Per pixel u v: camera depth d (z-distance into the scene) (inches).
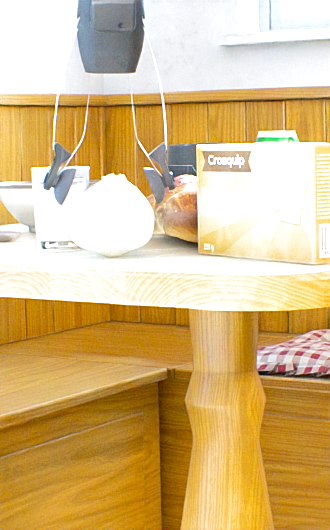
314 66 105.99
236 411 64.82
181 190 57.07
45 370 93.79
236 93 108.59
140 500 92.60
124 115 115.37
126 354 99.98
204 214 52.36
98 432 88.18
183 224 54.37
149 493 93.96
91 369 93.86
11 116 105.66
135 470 91.97
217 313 64.57
